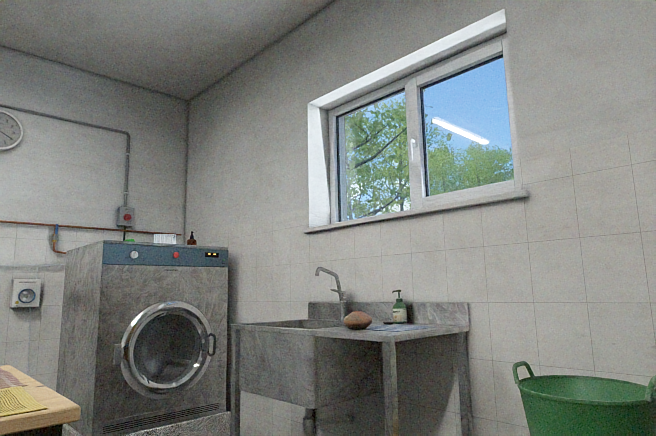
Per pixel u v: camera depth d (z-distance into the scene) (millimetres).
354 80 2755
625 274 1625
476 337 2016
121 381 2780
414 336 1749
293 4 2992
